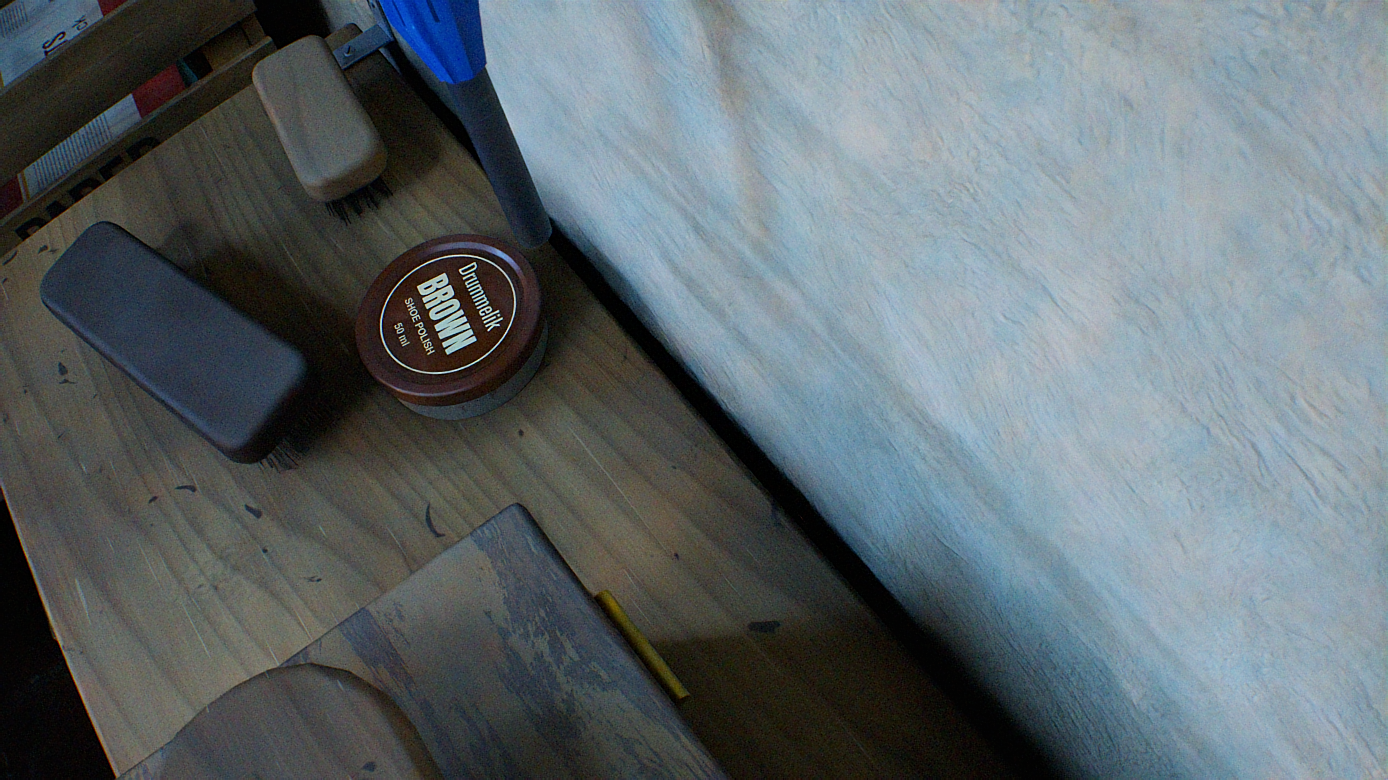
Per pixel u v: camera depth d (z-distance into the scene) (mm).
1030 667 335
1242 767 243
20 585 1175
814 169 261
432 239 489
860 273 275
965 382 260
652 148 350
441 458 467
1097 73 156
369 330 471
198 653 437
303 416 480
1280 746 221
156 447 489
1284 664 202
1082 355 208
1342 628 178
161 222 557
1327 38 115
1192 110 143
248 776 234
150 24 650
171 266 482
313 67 537
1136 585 242
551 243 570
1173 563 221
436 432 473
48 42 820
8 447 502
